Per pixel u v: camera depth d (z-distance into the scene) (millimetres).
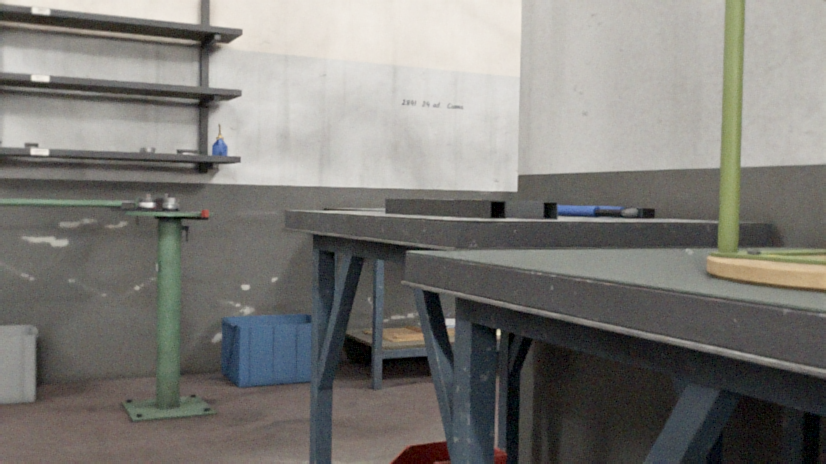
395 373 4623
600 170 1967
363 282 4922
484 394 1095
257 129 4619
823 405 625
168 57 4401
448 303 5171
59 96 4180
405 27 4984
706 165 1676
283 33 4664
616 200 1916
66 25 4089
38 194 4153
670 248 1415
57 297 4206
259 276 4651
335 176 4825
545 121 2162
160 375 3699
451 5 5112
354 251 1715
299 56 4708
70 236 4223
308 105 4741
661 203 1788
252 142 4609
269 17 4627
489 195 5272
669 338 692
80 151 3938
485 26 5220
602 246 1359
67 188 4210
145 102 4358
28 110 4121
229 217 4568
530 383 2216
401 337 4410
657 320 709
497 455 1861
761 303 614
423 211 1565
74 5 4195
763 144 1553
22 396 3791
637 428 1850
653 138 1811
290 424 3534
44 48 4143
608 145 1942
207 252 4523
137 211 3638
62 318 4220
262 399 3964
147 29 4151
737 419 1603
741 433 1595
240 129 4578
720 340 648
